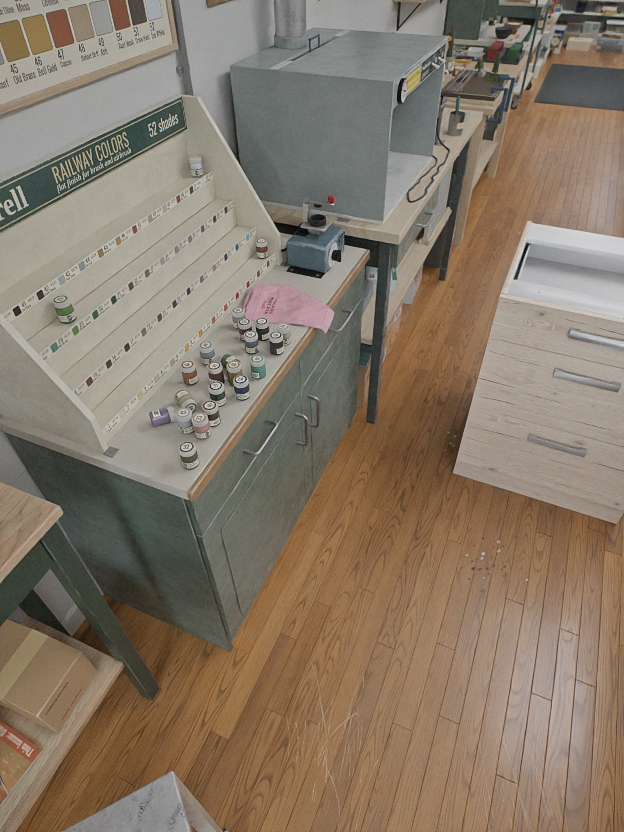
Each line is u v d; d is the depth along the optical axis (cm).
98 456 111.5
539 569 182.0
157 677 158.8
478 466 200.3
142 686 146.0
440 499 203.1
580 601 173.8
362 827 133.0
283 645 165.0
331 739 146.7
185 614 156.8
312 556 186.6
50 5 104.7
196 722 150.1
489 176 419.7
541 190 402.6
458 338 274.1
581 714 150.3
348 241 182.4
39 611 142.4
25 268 114.0
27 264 114.2
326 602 174.6
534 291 153.7
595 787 138.2
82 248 123.2
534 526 194.1
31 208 110.0
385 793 137.9
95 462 112.3
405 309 293.3
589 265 180.4
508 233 354.5
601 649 162.9
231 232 159.2
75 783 140.3
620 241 174.1
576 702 152.5
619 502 183.9
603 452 173.0
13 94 102.7
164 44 135.3
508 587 177.5
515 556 185.6
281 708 152.4
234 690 155.9
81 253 121.5
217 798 137.6
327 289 156.0
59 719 122.5
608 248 170.9
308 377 154.8
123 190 134.0
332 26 220.5
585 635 166.0
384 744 145.7
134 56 127.5
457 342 271.8
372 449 221.4
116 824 76.5
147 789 79.5
